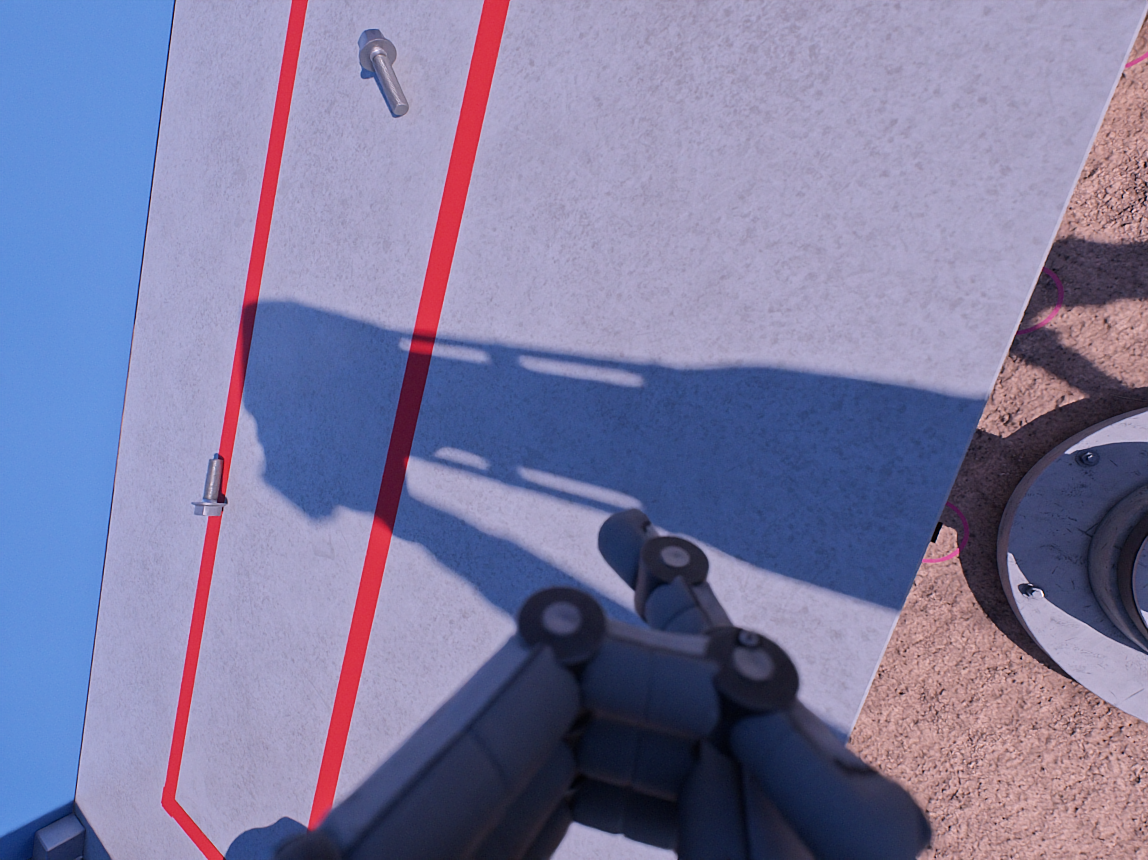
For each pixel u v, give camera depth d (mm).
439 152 335
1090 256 747
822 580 236
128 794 558
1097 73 189
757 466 248
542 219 300
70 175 453
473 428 327
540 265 302
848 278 228
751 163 246
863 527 228
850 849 55
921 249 215
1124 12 186
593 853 294
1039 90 197
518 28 305
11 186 425
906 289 218
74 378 499
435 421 342
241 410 444
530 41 301
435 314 340
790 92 237
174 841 514
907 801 57
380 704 372
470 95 322
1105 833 754
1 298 439
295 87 401
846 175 227
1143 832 735
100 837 592
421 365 346
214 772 477
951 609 834
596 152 283
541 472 304
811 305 235
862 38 223
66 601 551
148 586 527
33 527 507
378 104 360
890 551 223
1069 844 773
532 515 308
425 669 351
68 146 446
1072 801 770
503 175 312
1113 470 706
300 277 403
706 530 260
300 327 405
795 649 242
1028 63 198
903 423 220
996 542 805
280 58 408
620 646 73
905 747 868
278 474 422
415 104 344
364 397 373
